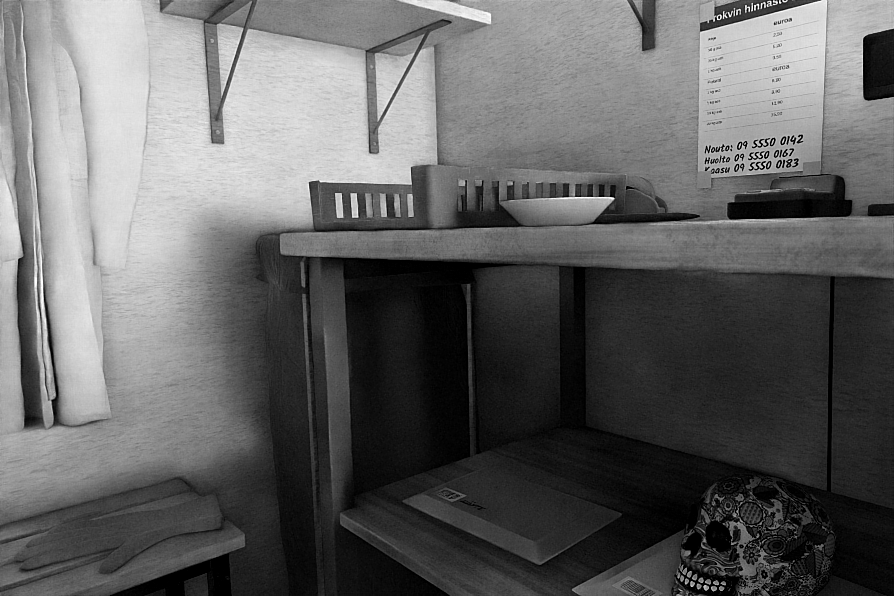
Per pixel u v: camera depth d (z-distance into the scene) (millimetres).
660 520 828
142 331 1175
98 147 994
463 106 1503
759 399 1037
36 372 1009
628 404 1230
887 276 328
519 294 1422
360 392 1069
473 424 1173
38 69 931
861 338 918
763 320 1021
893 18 853
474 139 1485
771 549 580
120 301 1148
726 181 1045
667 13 1095
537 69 1323
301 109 1349
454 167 663
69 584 859
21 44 909
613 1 1173
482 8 1426
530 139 1356
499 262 540
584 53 1232
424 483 968
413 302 1079
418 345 1086
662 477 966
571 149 1277
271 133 1309
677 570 623
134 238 1156
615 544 769
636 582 661
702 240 400
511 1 1360
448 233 585
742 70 1006
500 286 1466
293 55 1329
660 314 1160
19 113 941
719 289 1071
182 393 1229
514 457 1065
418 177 656
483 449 1563
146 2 1142
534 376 1411
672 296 1138
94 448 1137
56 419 1095
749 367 1045
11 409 967
